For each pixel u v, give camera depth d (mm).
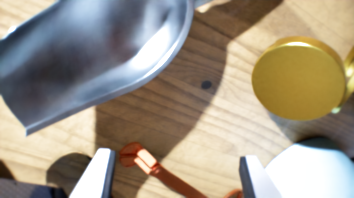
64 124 411
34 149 412
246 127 518
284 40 446
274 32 458
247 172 182
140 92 428
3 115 381
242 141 529
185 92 451
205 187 546
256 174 180
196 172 524
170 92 443
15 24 344
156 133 465
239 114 502
